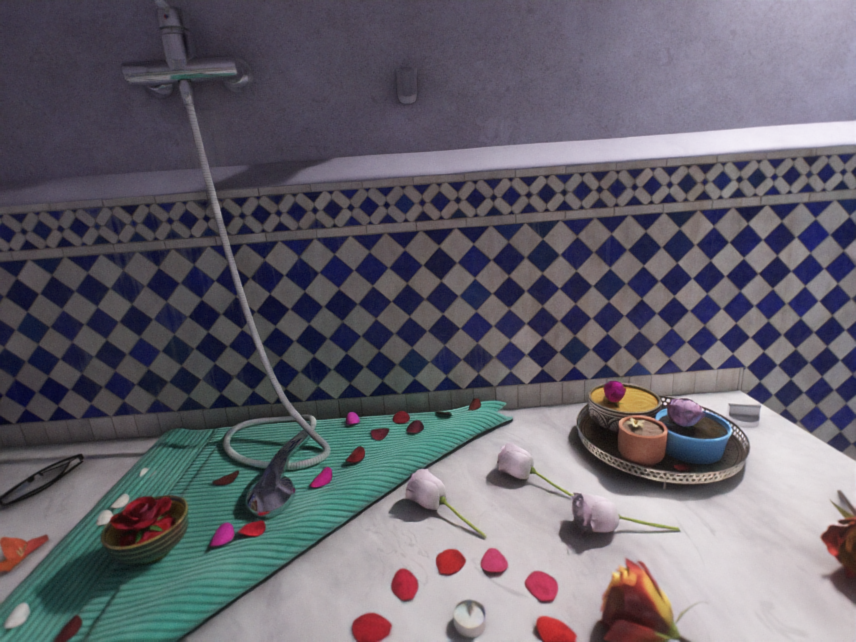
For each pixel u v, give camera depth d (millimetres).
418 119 922
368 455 856
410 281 965
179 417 1033
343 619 564
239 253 935
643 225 950
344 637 541
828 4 888
